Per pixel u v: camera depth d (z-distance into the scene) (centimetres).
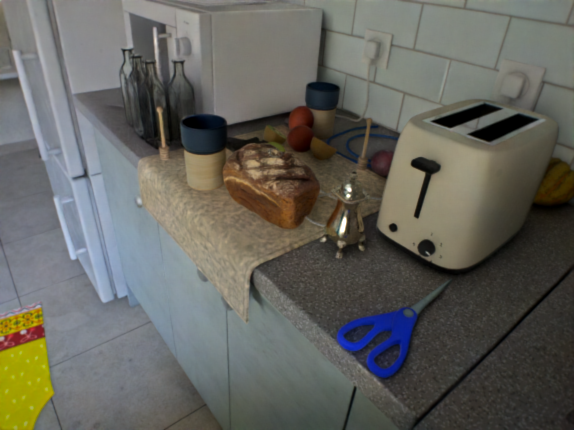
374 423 52.4
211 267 67.2
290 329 62.8
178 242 76.8
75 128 127.9
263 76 99.4
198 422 129.5
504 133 61.9
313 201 63.3
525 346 47.4
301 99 110.7
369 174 82.7
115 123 100.6
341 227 58.2
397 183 58.0
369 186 78.4
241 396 91.2
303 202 61.4
